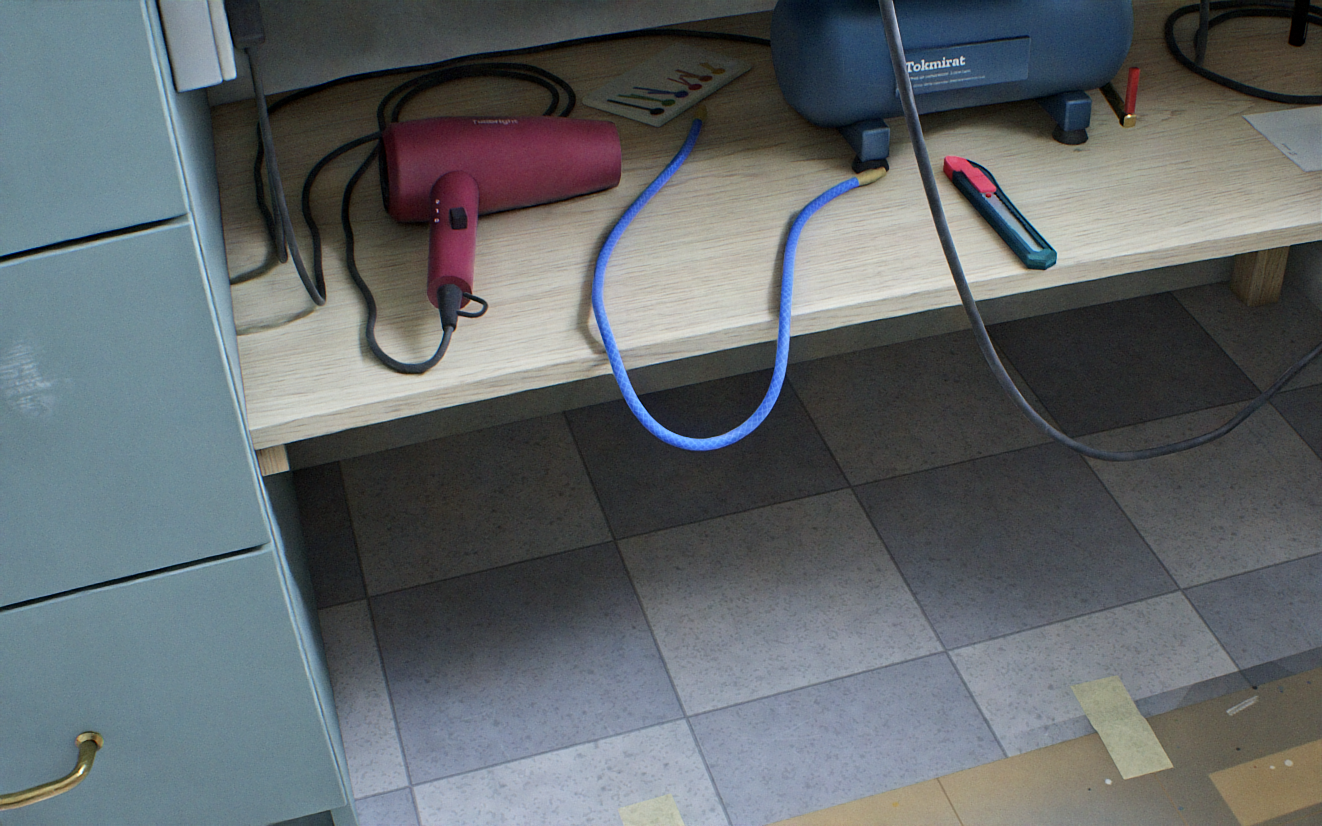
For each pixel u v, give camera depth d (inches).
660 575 63.38
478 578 63.15
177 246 36.72
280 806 49.57
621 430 69.91
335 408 42.43
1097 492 67.30
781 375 45.19
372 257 47.85
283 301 46.16
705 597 62.52
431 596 62.39
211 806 48.55
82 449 39.19
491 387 43.68
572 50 58.22
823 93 49.24
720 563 63.91
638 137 53.23
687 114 54.44
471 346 44.46
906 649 60.64
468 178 47.31
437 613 61.72
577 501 66.51
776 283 46.80
